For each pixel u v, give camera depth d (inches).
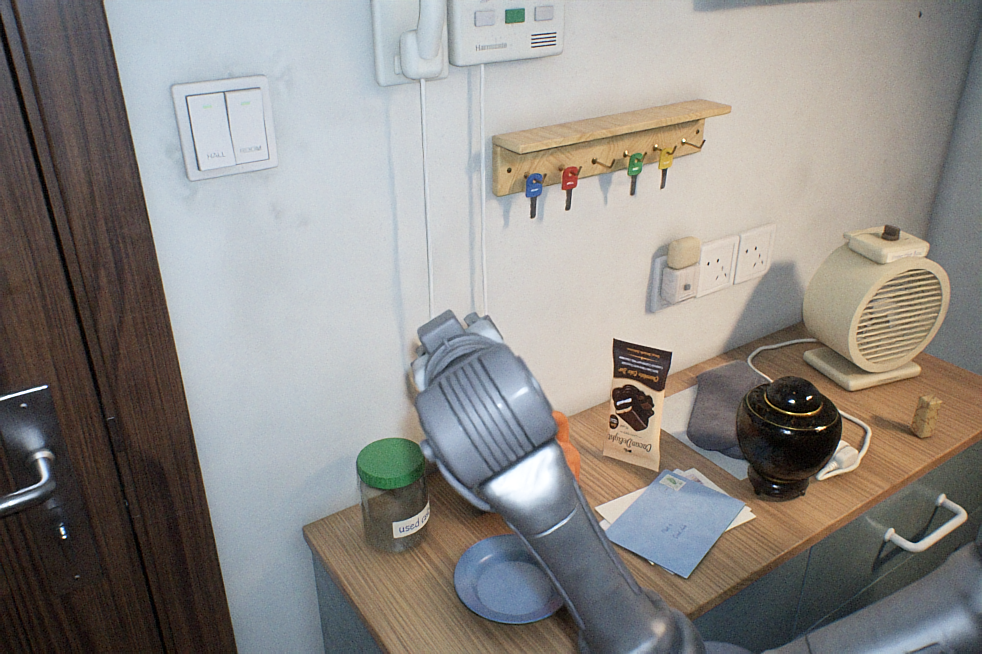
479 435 19.04
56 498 30.92
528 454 20.16
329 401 36.74
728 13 41.99
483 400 19.09
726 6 41.72
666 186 44.21
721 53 42.79
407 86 33.11
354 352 36.52
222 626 37.33
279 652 40.73
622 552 36.89
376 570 35.91
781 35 44.95
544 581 35.05
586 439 44.66
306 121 31.22
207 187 30.00
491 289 39.77
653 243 45.34
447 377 20.31
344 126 32.19
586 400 47.13
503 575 35.36
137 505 33.18
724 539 37.65
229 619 37.43
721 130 45.06
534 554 20.68
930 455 43.38
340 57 31.05
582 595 20.94
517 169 37.22
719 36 42.24
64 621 33.31
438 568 36.01
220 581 36.32
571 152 38.70
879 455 43.38
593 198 41.42
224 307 32.15
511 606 33.81
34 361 28.83
